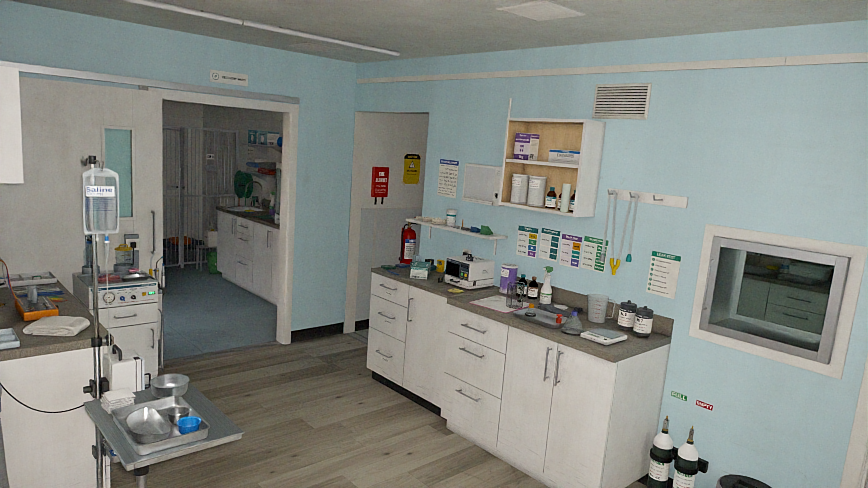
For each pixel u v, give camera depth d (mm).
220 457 3418
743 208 2981
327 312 5601
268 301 6647
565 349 3150
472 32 3511
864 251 2606
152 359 3965
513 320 3378
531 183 3760
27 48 3729
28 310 2763
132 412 1835
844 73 2634
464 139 4395
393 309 4365
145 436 1716
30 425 2495
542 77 3842
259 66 4743
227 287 7110
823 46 2687
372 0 2902
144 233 4332
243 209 7515
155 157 4291
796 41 2765
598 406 3021
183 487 3107
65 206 3969
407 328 4257
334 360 5041
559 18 2980
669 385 3327
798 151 2786
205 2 3244
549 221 3869
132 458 1660
